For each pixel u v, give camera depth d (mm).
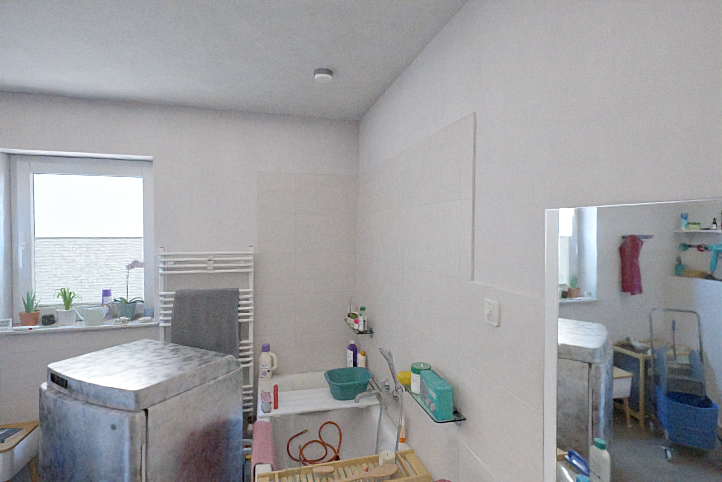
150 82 2262
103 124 2587
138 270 2853
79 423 1749
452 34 1547
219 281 2784
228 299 2694
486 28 1315
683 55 708
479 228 1356
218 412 2059
